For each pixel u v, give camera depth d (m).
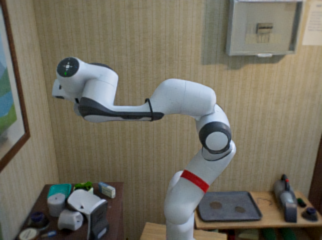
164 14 1.482
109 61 1.553
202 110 0.941
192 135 1.733
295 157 1.821
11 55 1.156
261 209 1.735
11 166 1.175
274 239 1.727
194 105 0.927
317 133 1.769
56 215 1.311
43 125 1.544
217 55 1.570
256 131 1.744
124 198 1.869
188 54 1.560
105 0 1.446
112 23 1.486
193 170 1.068
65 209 1.251
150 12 1.476
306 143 1.790
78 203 1.317
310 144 1.793
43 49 1.515
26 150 1.322
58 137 1.695
